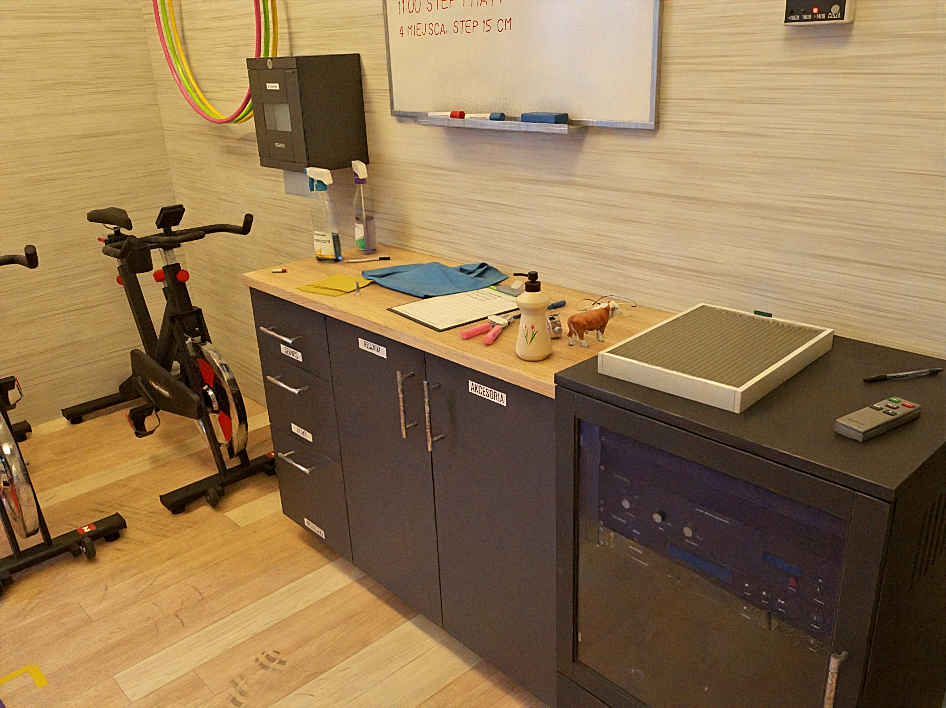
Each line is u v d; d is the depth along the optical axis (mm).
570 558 1532
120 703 1994
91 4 3294
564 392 1418
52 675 2095
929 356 1425
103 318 3632
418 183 2391
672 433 1265
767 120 1557
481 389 1672
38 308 3435
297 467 2333
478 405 1695
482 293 2031
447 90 2169
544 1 1851
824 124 1480
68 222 3434
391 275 2200
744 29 1541
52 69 3255
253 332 3506
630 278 1908
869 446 1130
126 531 2716
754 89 1559
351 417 2108
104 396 3720
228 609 2313
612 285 1954
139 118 3530
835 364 1409
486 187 2183
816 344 1417
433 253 2431
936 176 1368
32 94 3228
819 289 1574
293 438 2401
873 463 1086
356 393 2054
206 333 2899
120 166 3524
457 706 1940
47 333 3484
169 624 2263
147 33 3455
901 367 1385
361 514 2217
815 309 1592
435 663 2078
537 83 1933
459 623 1996
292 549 2578
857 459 1098
